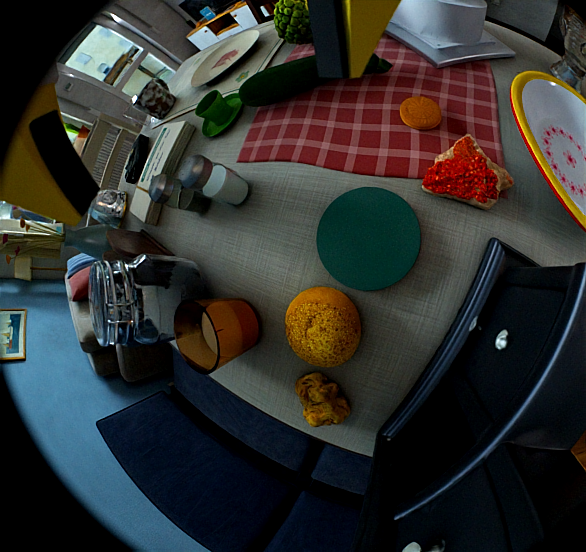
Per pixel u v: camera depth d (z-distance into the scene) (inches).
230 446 25.86
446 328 6.81
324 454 20.49
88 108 25.20
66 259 38.62
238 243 9.29
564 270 2.76
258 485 17.58
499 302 5.35
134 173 13.74
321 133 8.35
